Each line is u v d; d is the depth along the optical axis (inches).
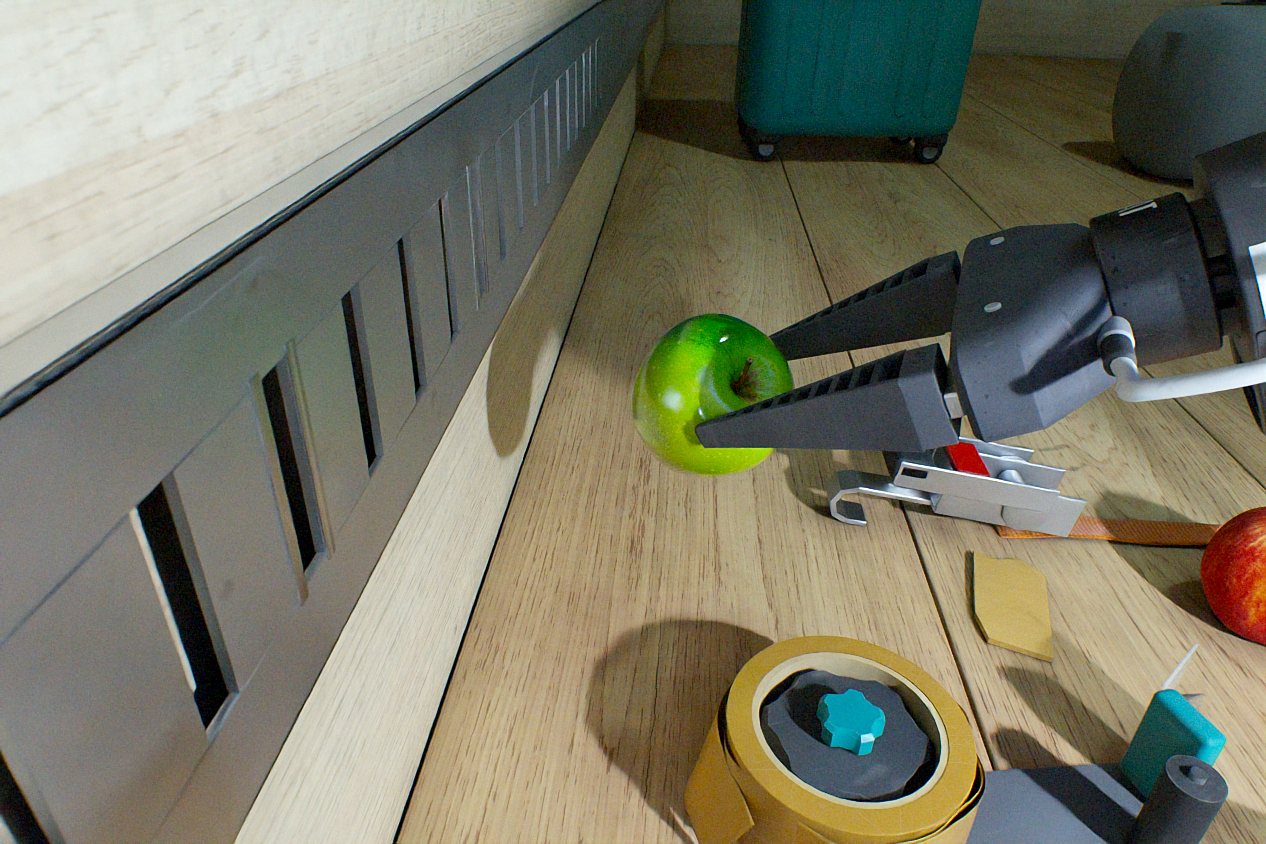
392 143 10.69
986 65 105.09
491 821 14.57
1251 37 48.98
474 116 14.65
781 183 52.60
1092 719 16.80
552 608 19.18
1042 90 88.36
